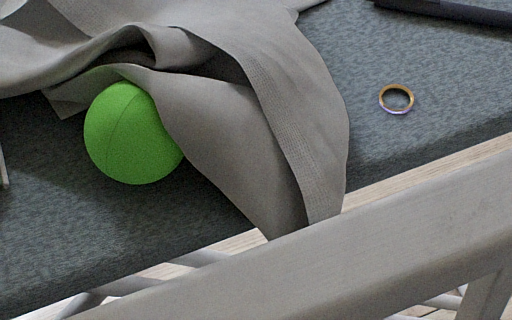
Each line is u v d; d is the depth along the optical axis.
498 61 0.653
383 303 0.530
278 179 0.571
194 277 0.525
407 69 0.647
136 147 0.550
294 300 0.518
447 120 0.624
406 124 0.622
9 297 0.551
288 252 0.534
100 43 0.569
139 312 0.512
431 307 1.553
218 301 0.517
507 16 0.661
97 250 0.567
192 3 0.647
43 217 0.579
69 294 0.566
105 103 0.556
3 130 0.614
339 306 0.519
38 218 0.579
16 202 0.585
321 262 0.531
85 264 0.563
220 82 0.577
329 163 0.580
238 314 0.513
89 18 0.636
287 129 0.577
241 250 1.606
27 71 0.591
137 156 0.552
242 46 0.584
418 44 0.660
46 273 0.559
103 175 0.597
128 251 0.569
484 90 0.638
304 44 0.619
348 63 0.649
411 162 0.616
